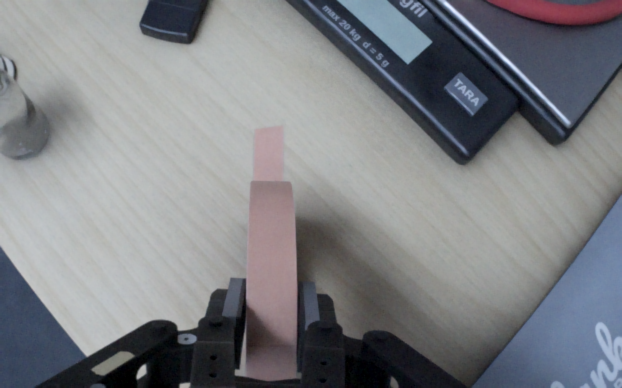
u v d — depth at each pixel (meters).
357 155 0.361
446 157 0.365
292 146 0.359
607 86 0.365
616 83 0.393
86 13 0.372
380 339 0.176
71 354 1.098
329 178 0.355
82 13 0.372
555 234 0.358
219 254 0.338
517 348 0.307
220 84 0.365
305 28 0.381
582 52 0.357
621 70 0.397
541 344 0.302
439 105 0.346
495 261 0.350
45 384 0.137
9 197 0.336
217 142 0.355
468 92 0.345
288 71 0.371
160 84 0.362
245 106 0.363
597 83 0.352
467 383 0.330
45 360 1.089
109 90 0.359
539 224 0.359
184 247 0.337
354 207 0.352
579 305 0.307
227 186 0.349
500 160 0.368
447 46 0.357
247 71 0.369
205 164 0.351
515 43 0.353
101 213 0.338
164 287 0.330
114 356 0.155
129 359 0.155
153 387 0.174
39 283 0.324
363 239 0.347
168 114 0.358
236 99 0.364
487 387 0.299
